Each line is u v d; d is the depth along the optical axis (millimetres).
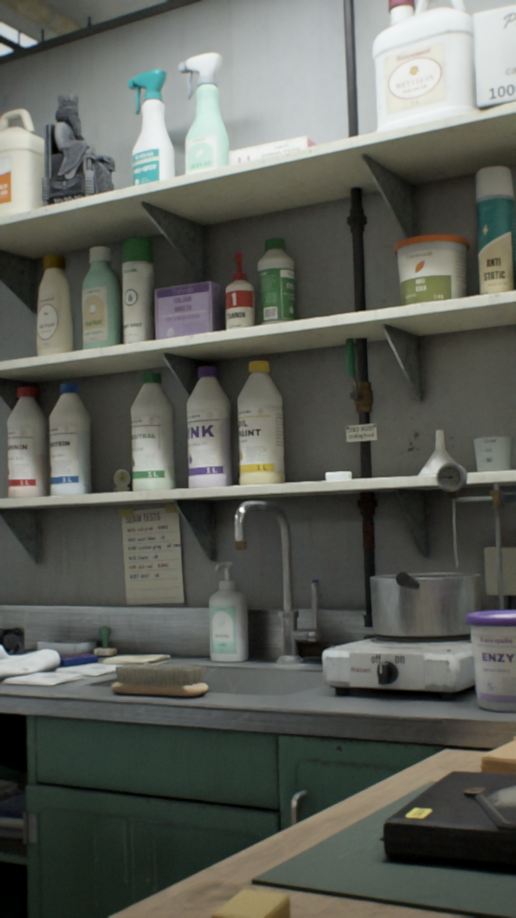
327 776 1562
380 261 2168
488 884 891
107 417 2489
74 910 1777
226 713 1645
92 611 2464
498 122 1812
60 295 2409
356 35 2214
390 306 2154
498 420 2037
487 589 1999
